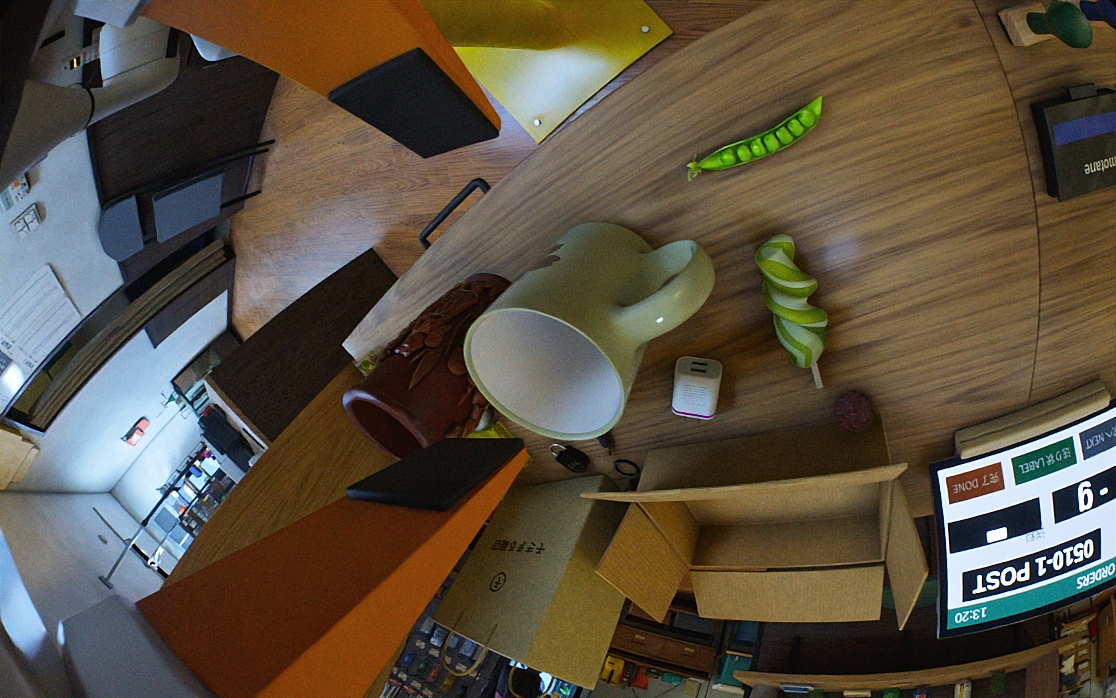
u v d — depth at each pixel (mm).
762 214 206
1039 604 115
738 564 397
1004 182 108
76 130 90
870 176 158
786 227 205
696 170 196
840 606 317
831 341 241
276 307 2365
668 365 320
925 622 871
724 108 172
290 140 1272
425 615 2128
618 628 2773
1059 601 97
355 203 1418
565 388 267
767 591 372
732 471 319
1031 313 138
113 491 2387
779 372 278
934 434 242
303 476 418
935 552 1032
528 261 301
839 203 179
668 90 177
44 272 515
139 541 2224
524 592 393
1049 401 154
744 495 273
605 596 410
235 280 2397
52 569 652
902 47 98
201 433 1199
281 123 1215
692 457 361
